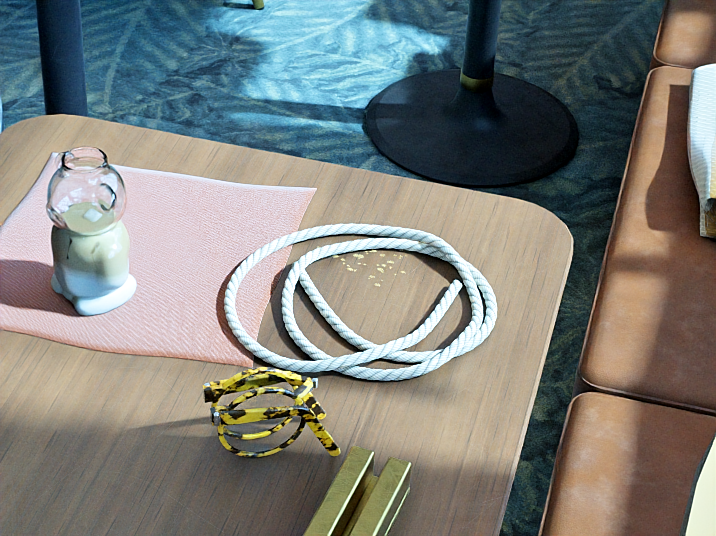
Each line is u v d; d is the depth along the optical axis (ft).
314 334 4.731
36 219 5.112
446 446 4.382
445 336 4.752
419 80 10.465
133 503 4.158
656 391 6.109
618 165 9.886
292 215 5.195
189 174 5.357
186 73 10.508
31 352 4.608
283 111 10.196
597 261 9.095
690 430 5.890
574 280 8.945
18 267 4.912
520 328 4.799
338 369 4.579
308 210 5.226
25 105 10.108
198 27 10.996
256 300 4.840
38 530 4.069
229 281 4.871
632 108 10.425
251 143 9.887
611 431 5.867
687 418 5.944
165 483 4.221
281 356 4.646
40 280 4.868
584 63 10.856
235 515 4.142
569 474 5.693
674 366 6.178
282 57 10.729
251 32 10.976
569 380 8.274
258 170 5.395
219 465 4.283
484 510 4.198
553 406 8.110
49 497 4.161
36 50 10.650
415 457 4.342
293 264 4.947
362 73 10.614
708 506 1.483
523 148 9.859
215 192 5.277
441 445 4.384
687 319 6.386
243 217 5.174
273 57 10.724
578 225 9.364
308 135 9.988
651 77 7.988
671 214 6.969
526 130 10.008
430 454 4.354
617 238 6.857
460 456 4.354
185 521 4.117
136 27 10.956
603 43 11.087
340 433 4.403
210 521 4.121
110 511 4.132
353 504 4.102
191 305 4.808
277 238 5.092
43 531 4.067
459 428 4.441
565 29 11.218
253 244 5.062
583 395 6.065
